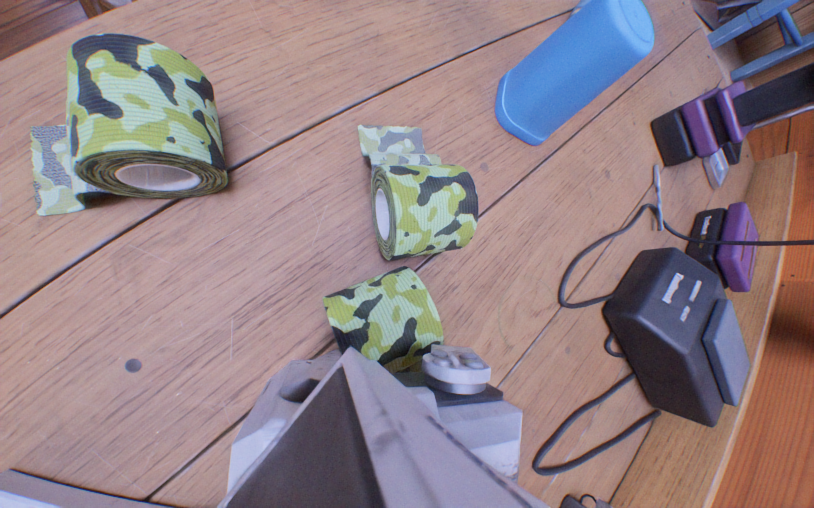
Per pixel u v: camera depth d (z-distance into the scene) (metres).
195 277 0.129
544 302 0.219
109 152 0.078
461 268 0.189
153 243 0.123
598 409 0.241
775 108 0.211
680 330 0.205
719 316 0.206
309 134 0.154
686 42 0.394
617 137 0.278
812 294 0.266
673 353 0.203
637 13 0.130
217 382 0.130
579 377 0.231
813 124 0.474
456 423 0.052
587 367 0.236
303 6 0.156
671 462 0.234
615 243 0.263
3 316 0.099
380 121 0.172
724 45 0.612
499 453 0.052
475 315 0.192
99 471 0.107
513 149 0.215
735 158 0.409
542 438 0.211
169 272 0.125
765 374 0.247
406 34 0.184
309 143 0.154
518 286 0.209
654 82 0.327
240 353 0.135
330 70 0.161
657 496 0.220
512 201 0.212
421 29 0.189
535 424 0.209
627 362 0.262
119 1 0.764
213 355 0.130
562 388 0.222
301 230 0.150
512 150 0.215
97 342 0.111
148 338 0.120
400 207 0.115
